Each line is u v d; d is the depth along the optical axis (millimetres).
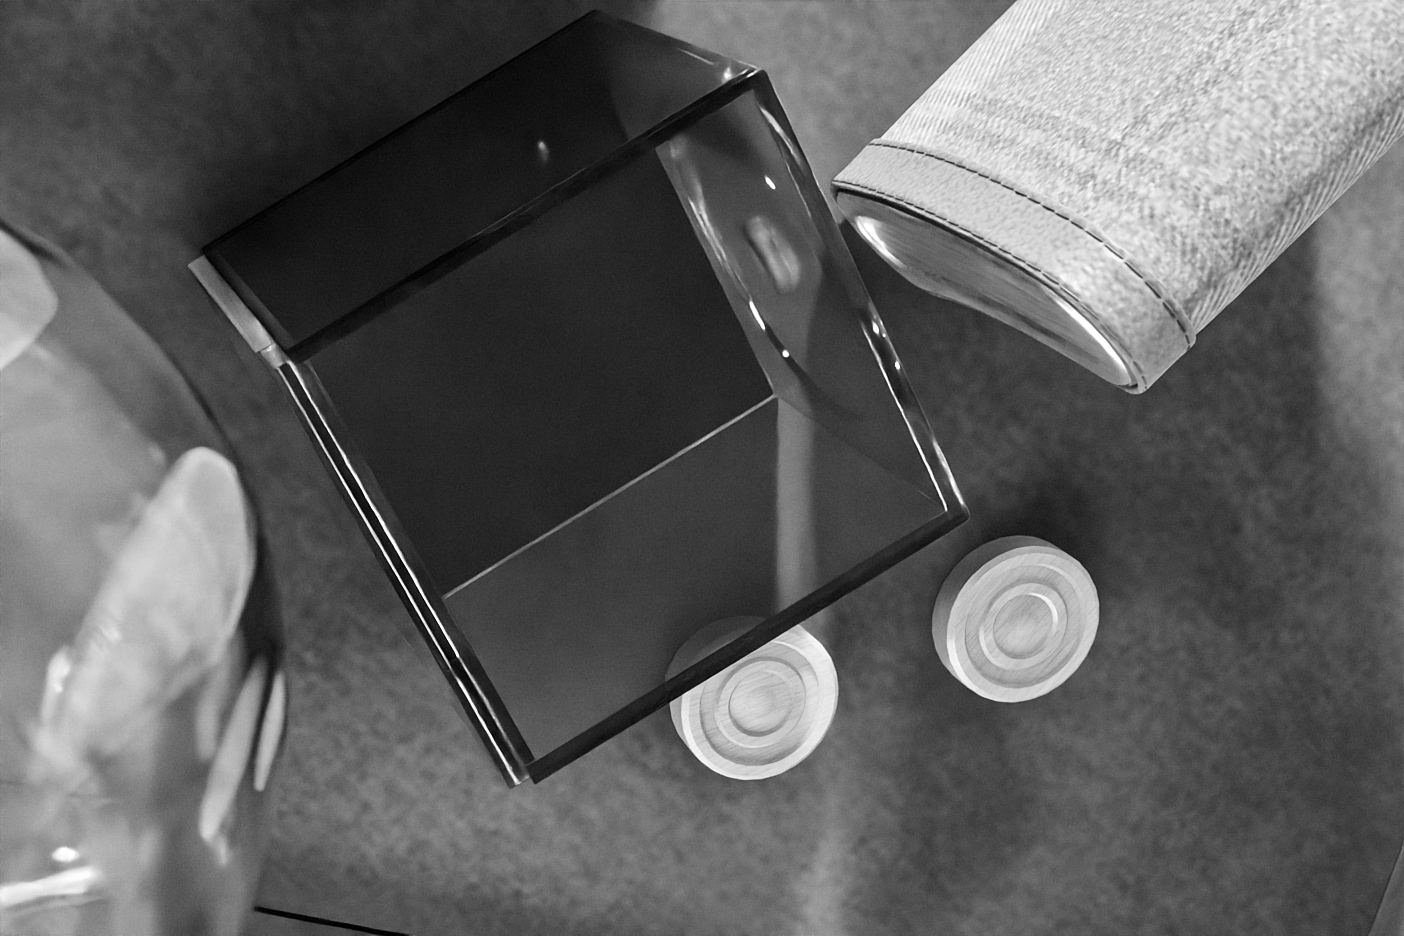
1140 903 507
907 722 482
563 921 481
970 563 470
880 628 474
